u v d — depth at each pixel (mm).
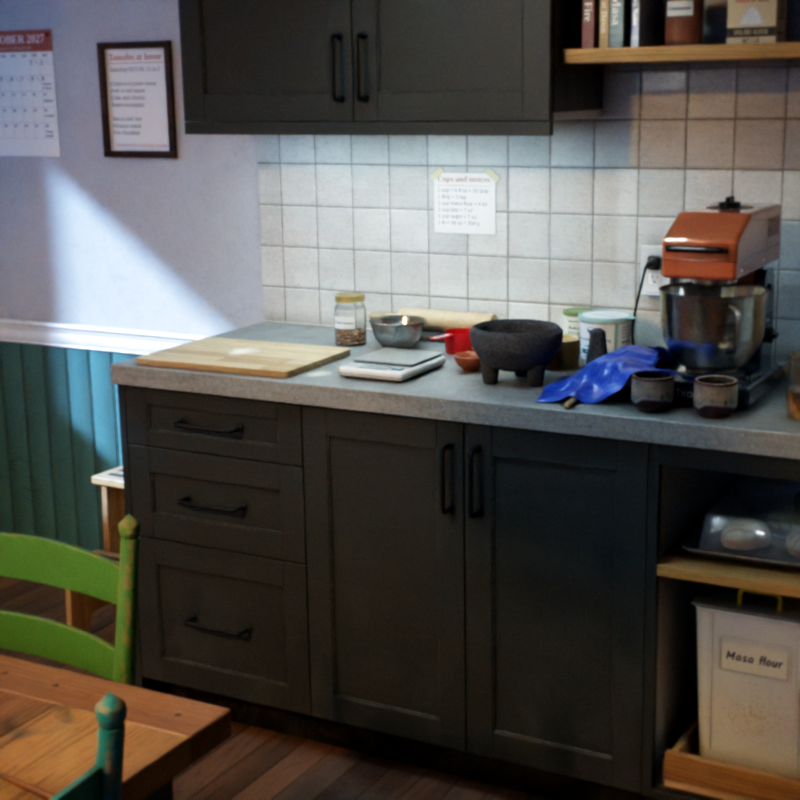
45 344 4239
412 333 3334
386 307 3645
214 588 3306
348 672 3166
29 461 4381
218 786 3130
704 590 2900
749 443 2579
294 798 3071
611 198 3290
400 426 2958
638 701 2821
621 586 2786
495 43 3017
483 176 3433
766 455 2569
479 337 2937
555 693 2918
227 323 3914
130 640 2070
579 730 2908
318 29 3218
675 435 2645
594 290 3357
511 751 2991
